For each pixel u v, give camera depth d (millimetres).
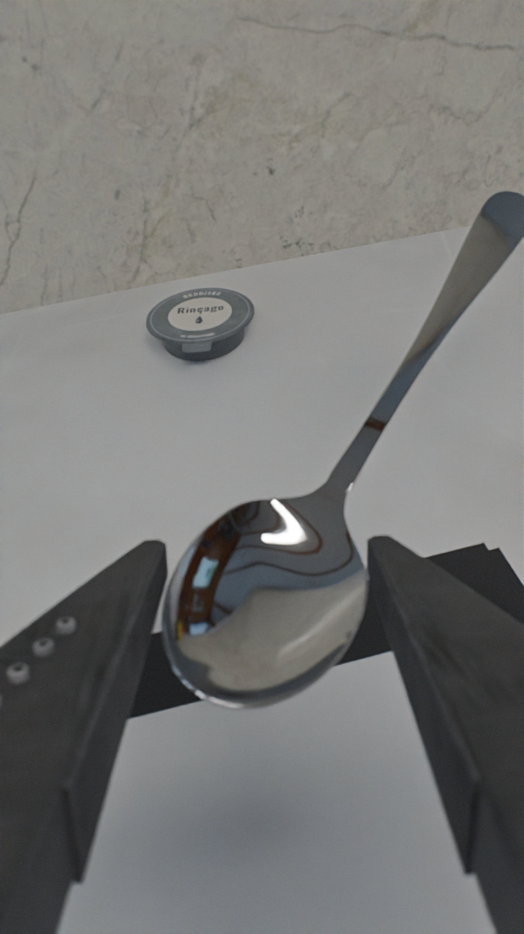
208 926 184
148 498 314
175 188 434
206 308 406
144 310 447
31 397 383
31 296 458
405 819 201
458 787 85
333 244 487
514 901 68
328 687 236
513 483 301
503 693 96
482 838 79
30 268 445
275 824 203
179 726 229
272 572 170
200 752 222
